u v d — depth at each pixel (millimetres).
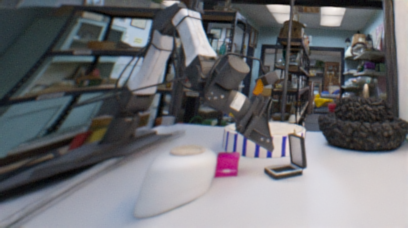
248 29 6488
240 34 7710
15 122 3861
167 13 749
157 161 478
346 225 406
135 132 782
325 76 11438
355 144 848
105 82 2893
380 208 462
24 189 687
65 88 2658
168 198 451
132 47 2754
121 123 742
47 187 662
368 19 6403
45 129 4086
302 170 612
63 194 583
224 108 593
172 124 1121
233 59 612
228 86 587
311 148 877
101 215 491
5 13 3964
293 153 656
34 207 553
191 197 466
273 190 515
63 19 4128
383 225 415
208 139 915
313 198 488
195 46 669
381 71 3959
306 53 6145
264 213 429
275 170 605
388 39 1280
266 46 7581
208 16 3128
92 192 574
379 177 615
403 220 434
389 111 936
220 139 929
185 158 480
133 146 711
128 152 666
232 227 397
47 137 2744
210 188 514
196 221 417
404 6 1232
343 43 7650
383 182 584
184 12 738
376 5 4322
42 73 4284
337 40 7676
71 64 4545
